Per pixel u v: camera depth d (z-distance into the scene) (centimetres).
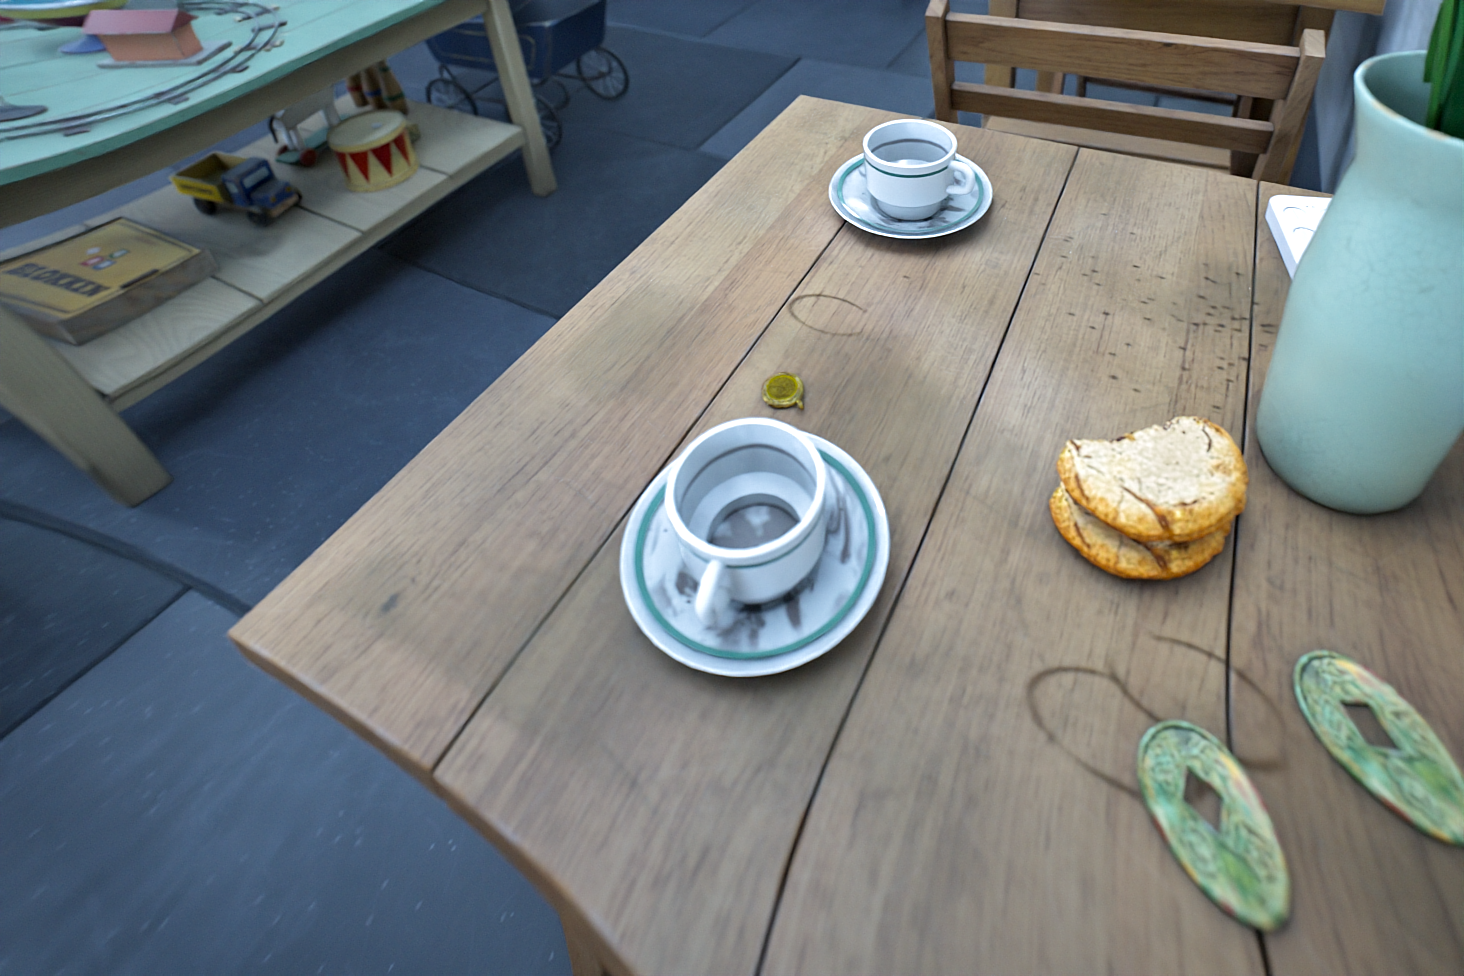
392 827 93.1
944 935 29.7
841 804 32.4
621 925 30.4
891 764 33.5
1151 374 51.9
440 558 42.6
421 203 170.7
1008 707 35.2
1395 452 38.6
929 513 44.2
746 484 43.5
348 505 127.3
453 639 38.7
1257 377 51.1
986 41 95.3
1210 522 37.1
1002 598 39.7
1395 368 36.1
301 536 122.8
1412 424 37.4
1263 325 55.1
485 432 50.2
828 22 297.6
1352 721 34.7
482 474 47.4
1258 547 41.1
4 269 144.0
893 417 49.9
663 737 34.7
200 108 122.1
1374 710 34.8
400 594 40.8
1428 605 38.5
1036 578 40.5
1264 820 31.9
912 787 32.7
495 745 34.8
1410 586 39.2
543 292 172.3
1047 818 31.8
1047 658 37.0
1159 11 126.9
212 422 143.5
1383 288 35.5
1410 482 40.0
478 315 166.8
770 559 36.1
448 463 48.1
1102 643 37.4
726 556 35.6
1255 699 35.1
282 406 146.1
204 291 143.2
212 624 113.5
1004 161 74.8
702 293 60.7
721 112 239.7
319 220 161.9
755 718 35.3
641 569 39.9
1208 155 122.7
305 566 42.4
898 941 29.6
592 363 55.0
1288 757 33.6
